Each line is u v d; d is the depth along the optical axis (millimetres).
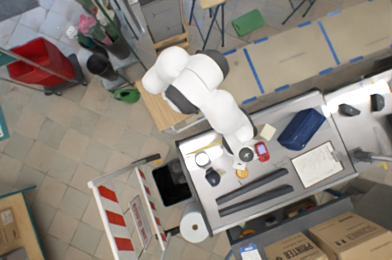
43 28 1967
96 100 1913
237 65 1943
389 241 754
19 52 1477
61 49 1950
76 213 1829
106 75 1577
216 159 1027
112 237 880
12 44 1952
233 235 1312
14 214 1631
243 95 1921
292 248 877
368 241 754
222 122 462
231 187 1016
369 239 759
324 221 973
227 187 1016
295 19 1987
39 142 1879
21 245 1611
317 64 1949
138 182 1855
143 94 1048
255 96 1920
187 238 1338
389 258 749
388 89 1057
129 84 1866
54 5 1986
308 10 1872
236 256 958
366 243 753
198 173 1021
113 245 872
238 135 702
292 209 1303
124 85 1925
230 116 450
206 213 1006
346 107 1020
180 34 1666
